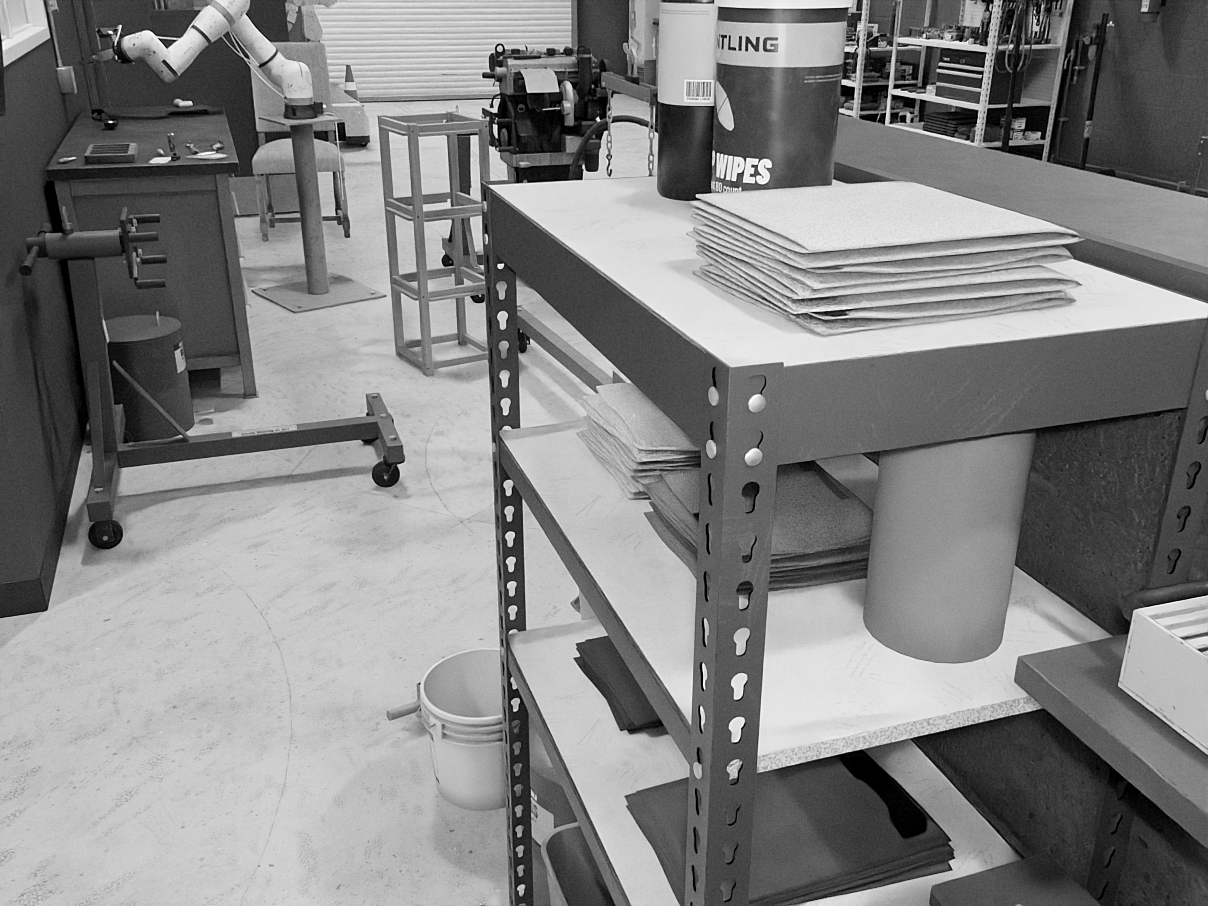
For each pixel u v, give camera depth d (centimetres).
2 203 314.3
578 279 101.5
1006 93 805.5
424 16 1343.2
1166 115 734.6
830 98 104.1
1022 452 91.1
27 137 374.2
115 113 526.2
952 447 89.8
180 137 460.0
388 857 216.7
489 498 360.9
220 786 235.2
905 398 77.7
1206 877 98.8
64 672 272.6
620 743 135.3
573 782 129.2
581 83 550.6
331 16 1311.0
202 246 420.9
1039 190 119.4
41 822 225.8
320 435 372.3
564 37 1403.9
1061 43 799.7
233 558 324.1
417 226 441.8
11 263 314.9
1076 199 114.8
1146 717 72.4
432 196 473.8
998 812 126.1
